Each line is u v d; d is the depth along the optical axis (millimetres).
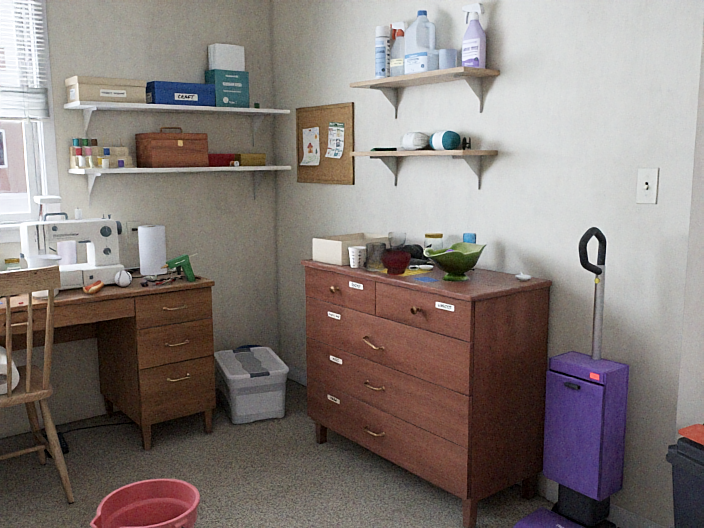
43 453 2866
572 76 2313
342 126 3343
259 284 3927
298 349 3888
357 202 3322
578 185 2335
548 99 2397
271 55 3805
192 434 3187
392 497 2586
